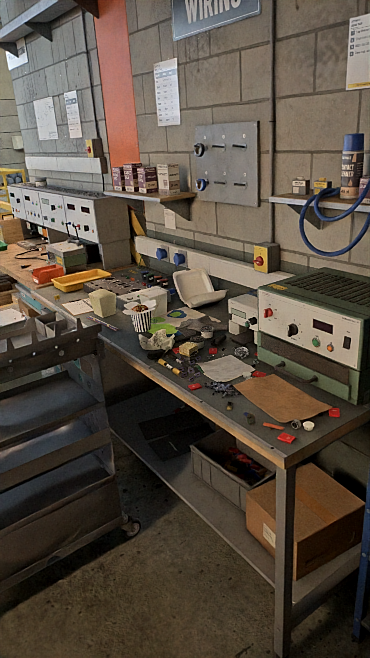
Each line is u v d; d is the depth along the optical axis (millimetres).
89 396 1977
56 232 3875
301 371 1574
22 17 3259
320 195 1600
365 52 1558
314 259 1971
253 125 2023
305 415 1428
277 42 1833
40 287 2875
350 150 1533
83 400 1950
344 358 1431
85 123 3303
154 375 1755
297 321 1550
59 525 1927
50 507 1877
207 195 2399
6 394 2009
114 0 2633
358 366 1397
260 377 1651
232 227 2336
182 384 1656
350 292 1543
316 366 1635
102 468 2113
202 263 2534
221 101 2165
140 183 2644
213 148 2268
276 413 1452
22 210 4137
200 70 2223
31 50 3711
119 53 2732
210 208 2436
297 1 1716
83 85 3181
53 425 1781
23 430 1776
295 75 1807
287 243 2069
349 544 1840
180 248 2675
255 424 1407
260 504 1842
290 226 2029
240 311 1931
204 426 2653
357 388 1422
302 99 1810
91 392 1985
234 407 1500
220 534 1973
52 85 3571
